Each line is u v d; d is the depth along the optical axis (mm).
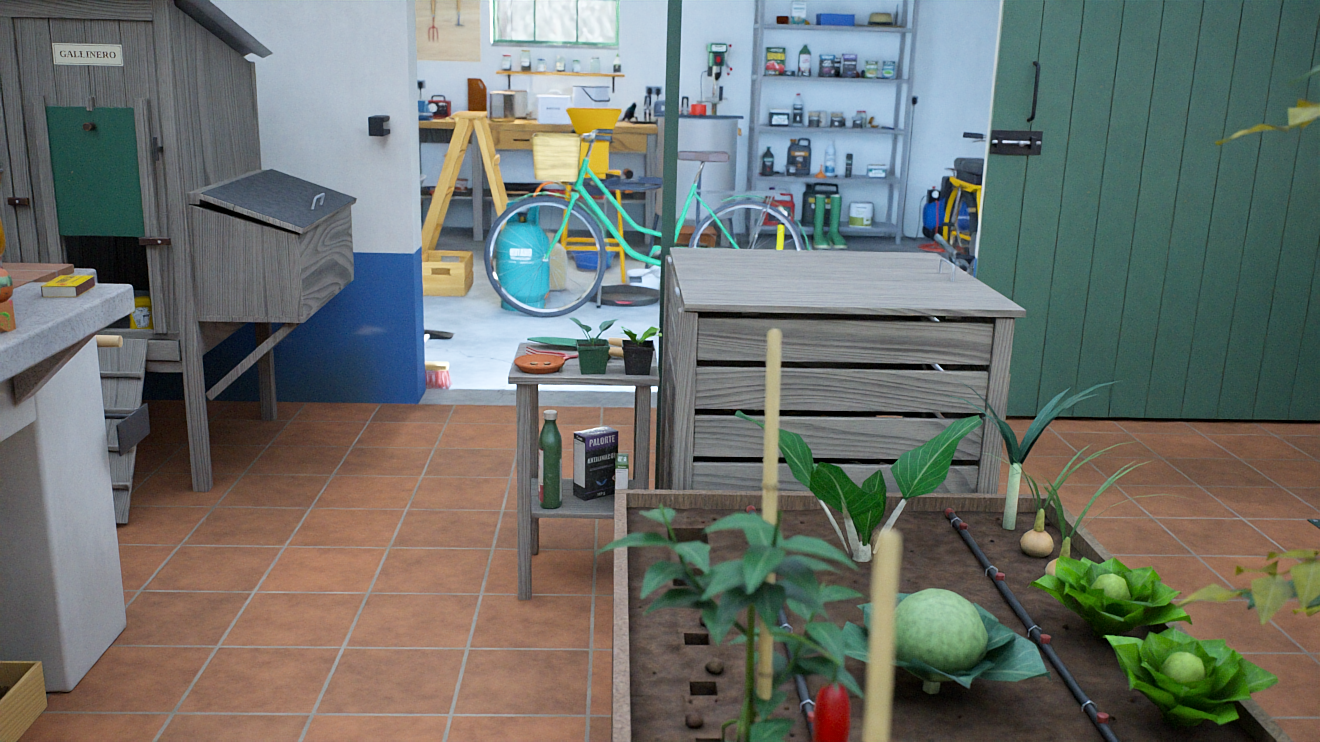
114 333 3668
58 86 3470
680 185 7257
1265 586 1258
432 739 2490
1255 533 3719
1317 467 4356
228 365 4752
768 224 9313
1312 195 4614
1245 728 1865
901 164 9204
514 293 6512
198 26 3666
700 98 9402
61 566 2562
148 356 3676
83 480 2664
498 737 2504
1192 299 4711
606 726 2557
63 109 3470
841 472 2211
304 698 2632
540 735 2516
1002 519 2705
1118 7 4394
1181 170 4569
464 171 9492
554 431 3092
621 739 1735
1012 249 4630
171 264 3625
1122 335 4742
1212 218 4625
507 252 6320
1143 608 2035
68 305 2220
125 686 2658
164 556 3334
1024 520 2698
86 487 2680
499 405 4835
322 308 4702
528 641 2915
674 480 2805
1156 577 2167
